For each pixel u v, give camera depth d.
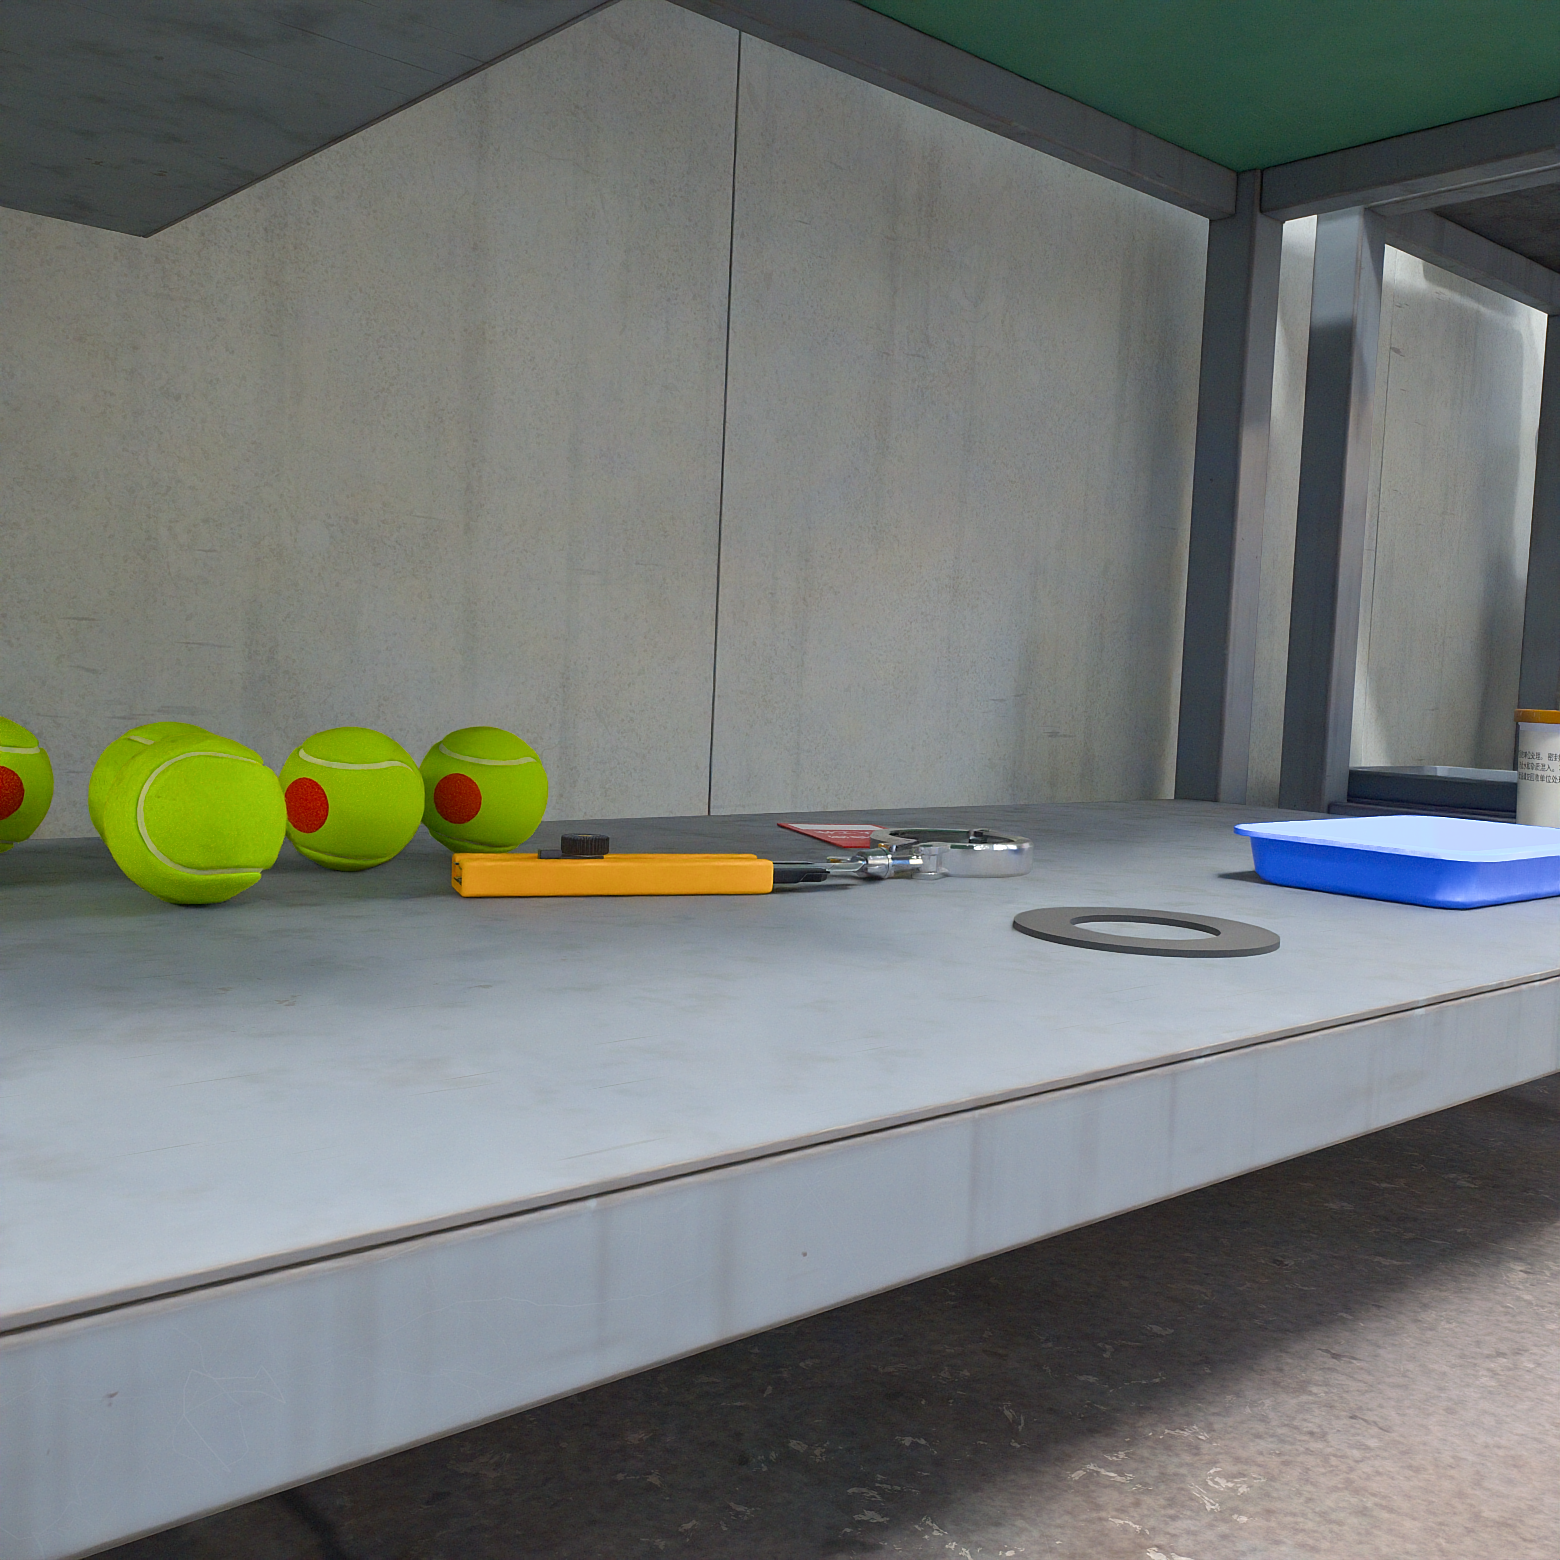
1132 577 1.484
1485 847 0.933
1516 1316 0.719
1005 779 1.383
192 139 0.611
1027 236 1.347
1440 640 1.905
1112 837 1.053
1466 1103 1.097
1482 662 1.985
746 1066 0.397
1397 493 1.807
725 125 1.121
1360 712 1.790
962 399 1.308
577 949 0.550
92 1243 0.262
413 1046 0.403
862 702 1.257
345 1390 0.271
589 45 1.041
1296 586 1.554
